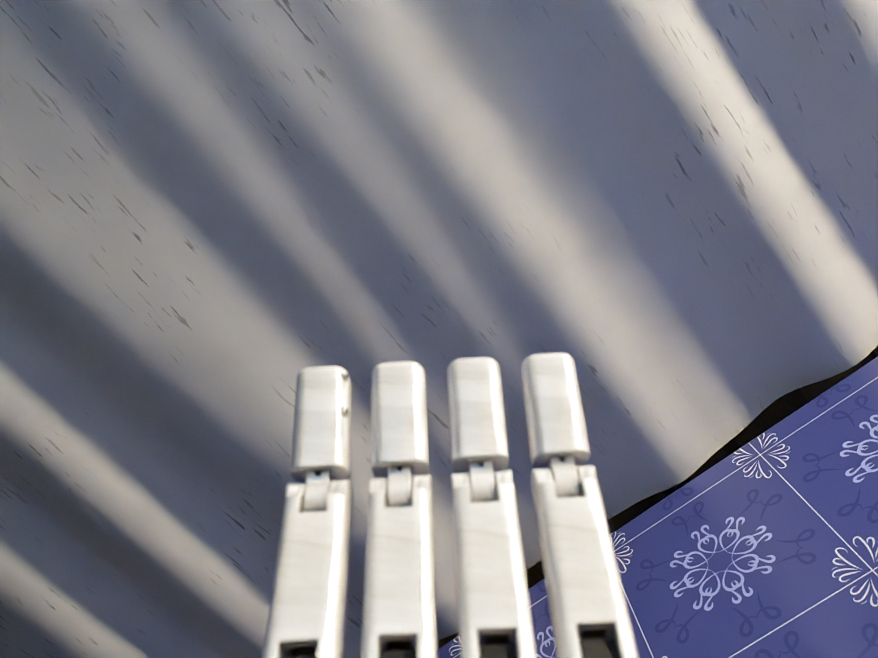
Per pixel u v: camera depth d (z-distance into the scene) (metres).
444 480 0.548
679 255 0.500
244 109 0.450
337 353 0.509
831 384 0.794
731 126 0.463
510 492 0.170
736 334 0.523
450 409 0.186
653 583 0.480
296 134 0.454
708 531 0.485
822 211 0.495
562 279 0.491
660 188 0.481
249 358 0.502
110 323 0.484
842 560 0.404
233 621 0.569
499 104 0.460
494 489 0.173
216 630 0.576
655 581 0.481
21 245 0.464
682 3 0.445
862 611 0.374
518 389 0.518
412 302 0.496
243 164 0.460
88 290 0.476
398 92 0.447
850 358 0.515
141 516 0.537
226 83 0.444
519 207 0.476
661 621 0.452
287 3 0.430
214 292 0.489
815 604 0.394
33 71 0.439
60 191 0.460
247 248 0.481
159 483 0.540
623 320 0.507
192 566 0.553
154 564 0.548
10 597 0.554
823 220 0.495
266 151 0.459
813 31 0.451
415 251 0.481
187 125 0.450
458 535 0.163
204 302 0.489
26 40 0.433
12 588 0.552
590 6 0.435
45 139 0.451
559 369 0.188
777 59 0.464
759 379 0.536
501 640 0.155
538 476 0.175
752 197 0.474
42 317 0.490
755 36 0.460
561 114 0.463
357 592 0.575
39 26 0.430
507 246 0.480
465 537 0.162
